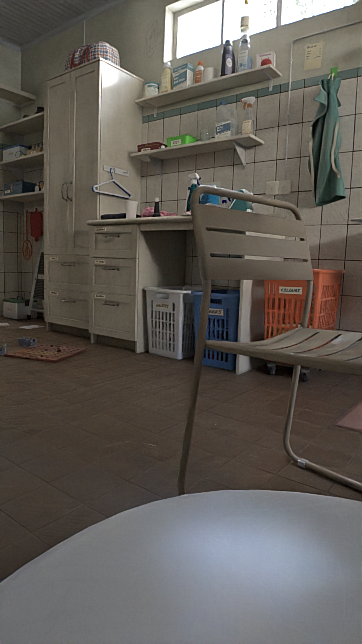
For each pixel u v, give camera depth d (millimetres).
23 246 4358
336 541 243
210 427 1563
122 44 3281
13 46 4014
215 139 2625
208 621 184
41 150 3685
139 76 3206
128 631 177
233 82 2646
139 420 1607
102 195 2997
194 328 2527
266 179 2659
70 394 1884
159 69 3084
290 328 2200
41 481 1134
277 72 2481
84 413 1658
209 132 2877
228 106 2769
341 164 2371
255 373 2367
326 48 2350
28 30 3744
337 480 1177
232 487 1143
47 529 930
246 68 2555
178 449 1368
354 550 235
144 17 3122
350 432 1551
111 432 1484
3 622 181
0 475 1154
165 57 3058
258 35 2590
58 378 2129
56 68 3794
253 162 2703
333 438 1492
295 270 1136
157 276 2858
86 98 2955
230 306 2351
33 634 175
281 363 2268
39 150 3677
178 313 2578
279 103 2557
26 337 3187
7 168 4155
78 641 171
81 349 2749
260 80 2598
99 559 225
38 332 3419
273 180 2631
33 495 1064
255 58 2618
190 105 2949
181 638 174
